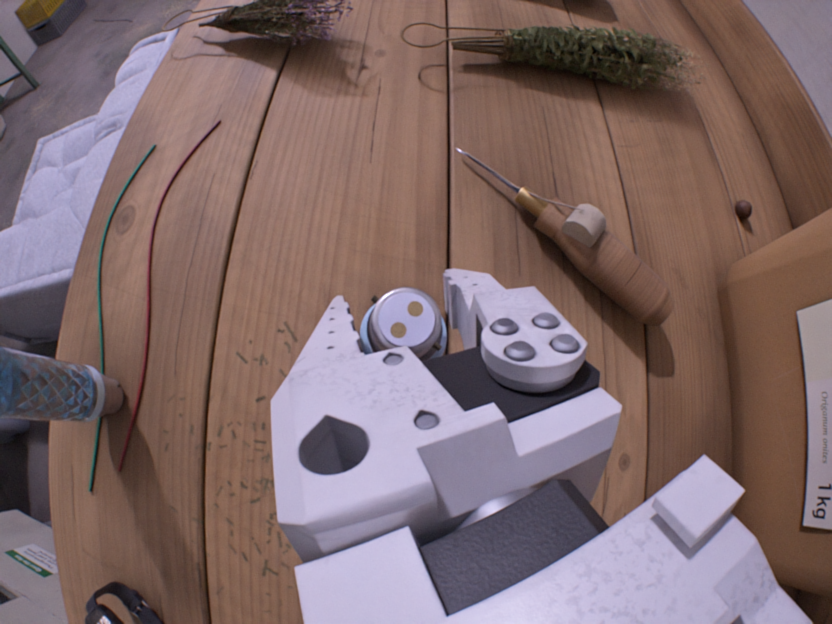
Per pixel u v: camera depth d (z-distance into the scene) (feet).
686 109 0.941
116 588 0.489
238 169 0.756
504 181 0.751
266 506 0.600
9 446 2.822
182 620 0.515
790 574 0.382
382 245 0.734
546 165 0.812
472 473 0.188
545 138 0.833
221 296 0.697
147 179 0.738
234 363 0.658
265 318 0.683
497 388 0.244
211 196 0.736
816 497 0.374
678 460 0.667
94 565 0.517
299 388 0.240
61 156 3.138
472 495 0.184
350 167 0.773
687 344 0.734
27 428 2.896
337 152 0.781
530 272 0.742
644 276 0.636
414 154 0.792
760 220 0.858
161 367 0.642
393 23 0.913
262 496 0.604
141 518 0.564
